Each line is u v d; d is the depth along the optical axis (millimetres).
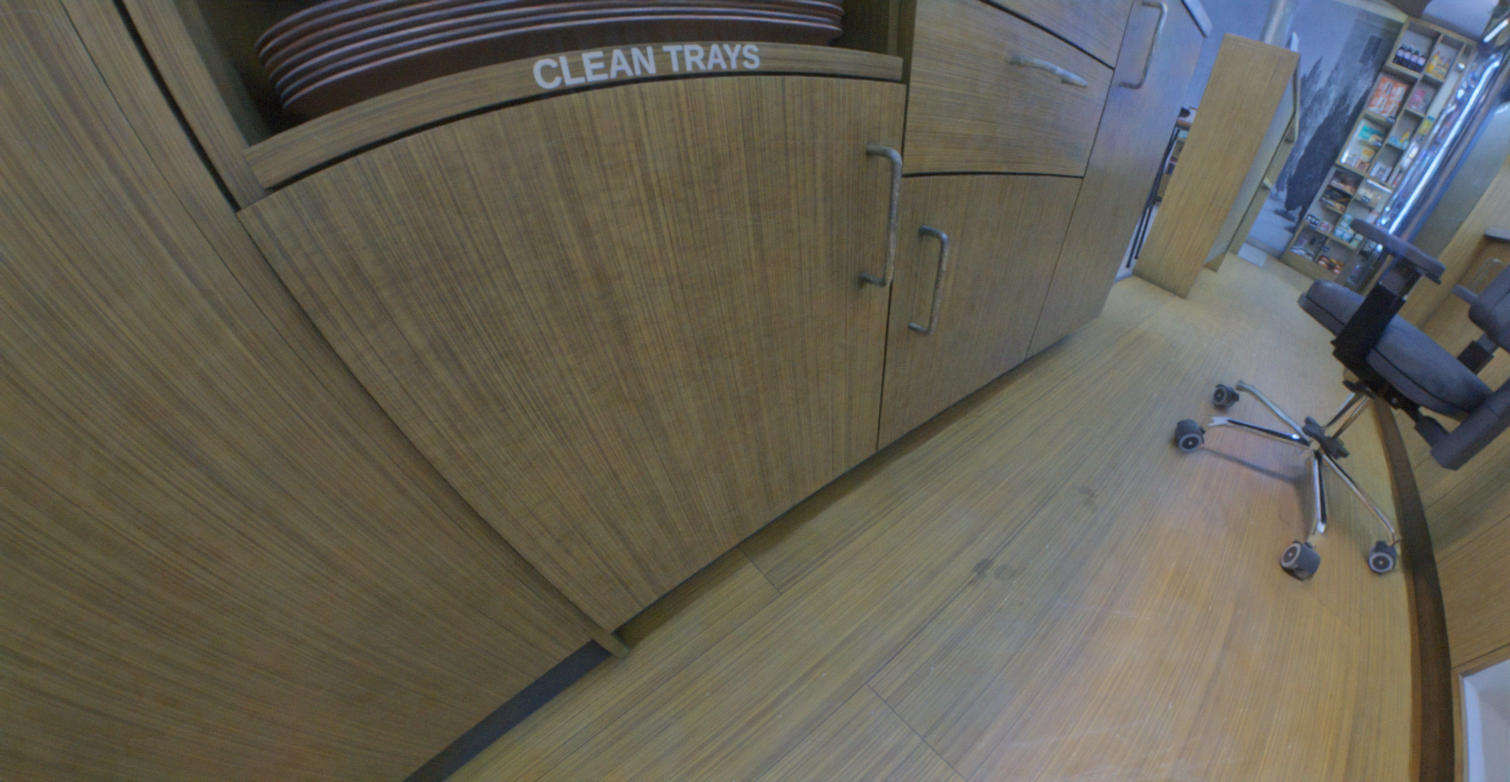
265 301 107
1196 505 794
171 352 77
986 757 503
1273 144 1347
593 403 295
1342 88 1964
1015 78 335
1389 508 859
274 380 128
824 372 471
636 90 171
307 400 148
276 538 161
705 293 305
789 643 589
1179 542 730
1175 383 1110
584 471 325
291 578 179
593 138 176
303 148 80
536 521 315
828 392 500
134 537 83
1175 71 506
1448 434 429
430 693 325
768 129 241
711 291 307
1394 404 527
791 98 233
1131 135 566
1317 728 500
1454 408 404
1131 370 1123
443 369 196
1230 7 2156
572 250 213
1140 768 487
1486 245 685
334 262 119
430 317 173
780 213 299
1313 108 2285
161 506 94
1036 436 889
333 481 181
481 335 203
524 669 417
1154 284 1733
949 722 531
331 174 96
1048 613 632
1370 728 488
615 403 310
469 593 313
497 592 338
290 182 92
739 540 560
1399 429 983
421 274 157
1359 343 478
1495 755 325
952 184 398
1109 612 635
